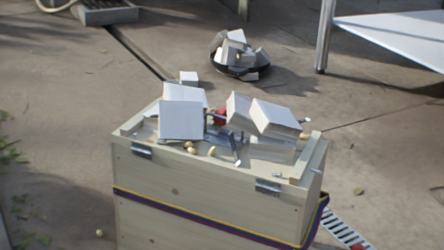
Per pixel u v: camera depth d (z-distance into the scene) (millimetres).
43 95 1792
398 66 2529
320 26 2209
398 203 1424
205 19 2901
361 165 1595
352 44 2777
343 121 1871
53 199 1260
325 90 2124
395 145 1740
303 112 1903
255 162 961
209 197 976
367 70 2416
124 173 1027
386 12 3616
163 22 2758
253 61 2123
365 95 2126
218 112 1042
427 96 2197
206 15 2975
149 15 2857
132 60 2195
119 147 1004
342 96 2086
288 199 917
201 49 2420
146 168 1001
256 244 983
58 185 1317
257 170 936
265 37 2707
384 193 1463
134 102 1820
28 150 1451
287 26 2954
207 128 1059
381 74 2388
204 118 1041
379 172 1568
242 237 988
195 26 2749
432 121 1961
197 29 2702
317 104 1984
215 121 1046
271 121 916
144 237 1081
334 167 1565
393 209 1394
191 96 1041
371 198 1433
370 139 1764
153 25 2689
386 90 2207
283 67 2318
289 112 995
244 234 981
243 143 1018
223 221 988
